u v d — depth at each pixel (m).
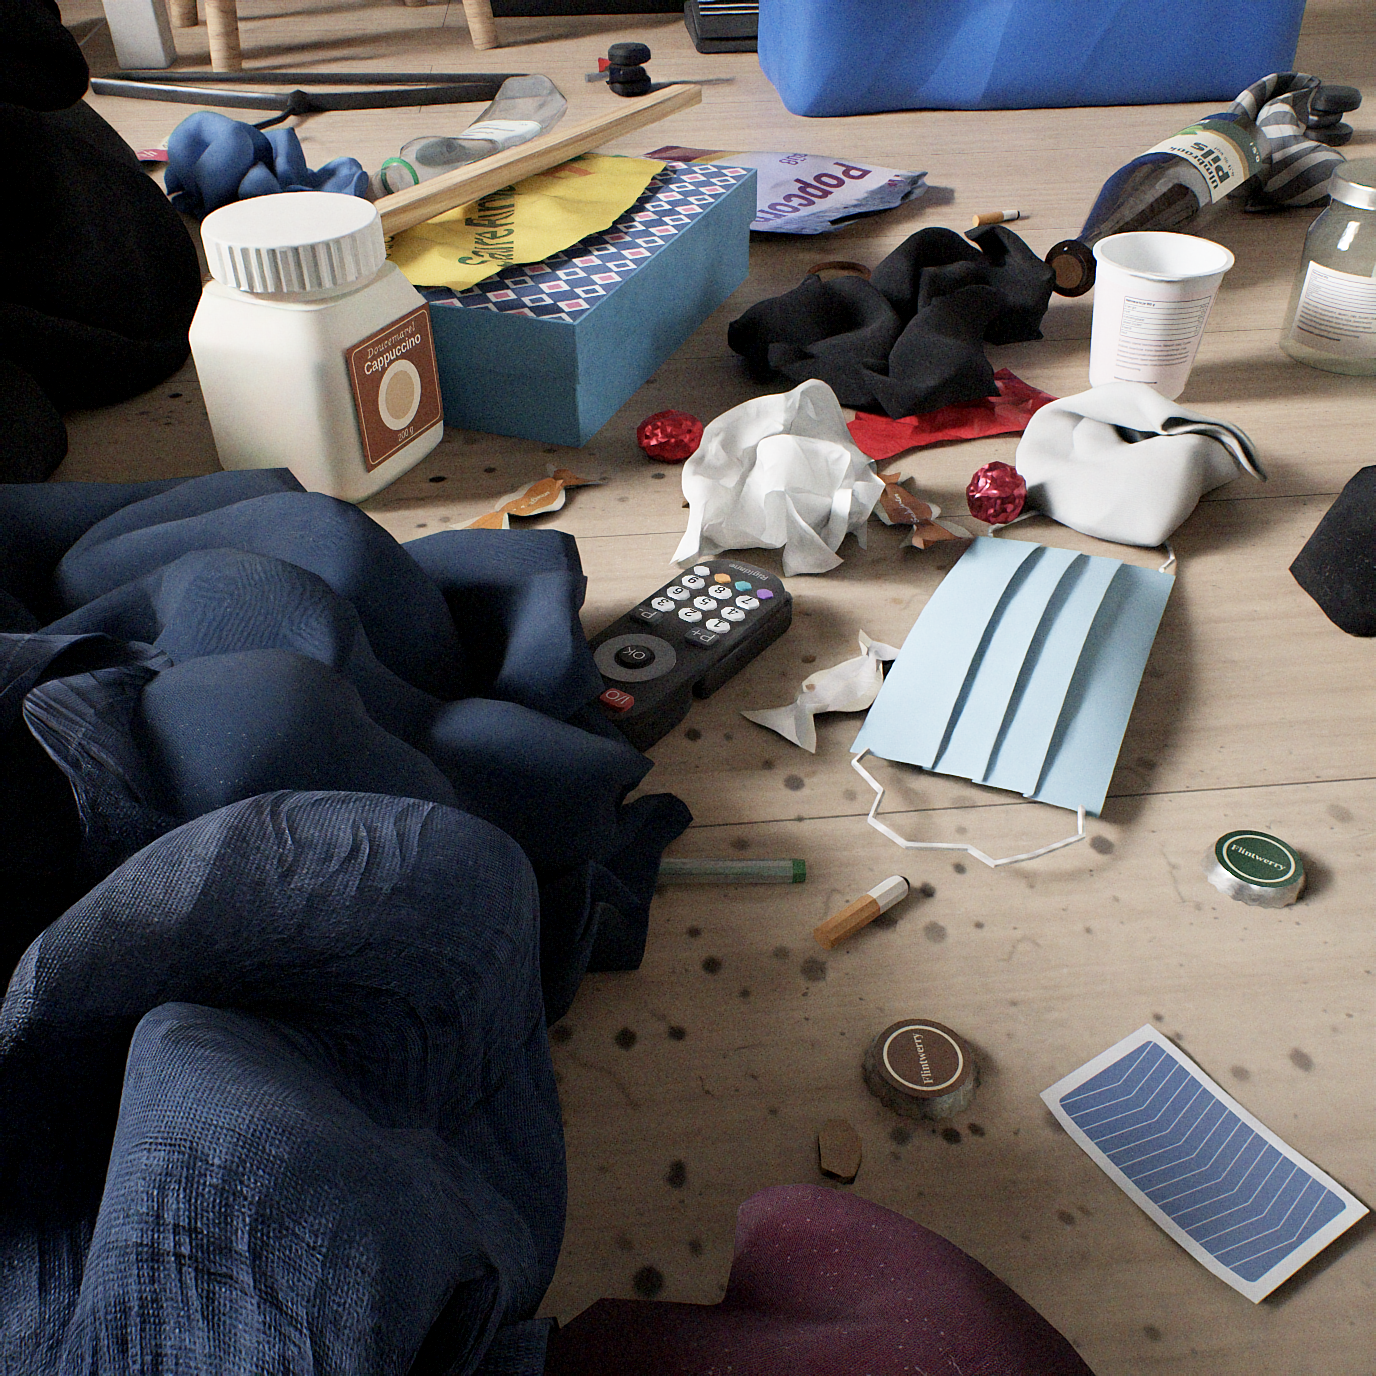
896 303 0.726
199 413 0.693
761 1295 0.205
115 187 0.721
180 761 0.300
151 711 0.314
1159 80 1.164
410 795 0.327
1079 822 0.421
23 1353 0.203
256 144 0.968
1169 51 1.152
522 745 0.381
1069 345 0.754
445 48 1.412
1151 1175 0.331
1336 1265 0.312
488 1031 0.270
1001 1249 0.316
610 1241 0.319
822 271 0.856
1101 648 0.477
